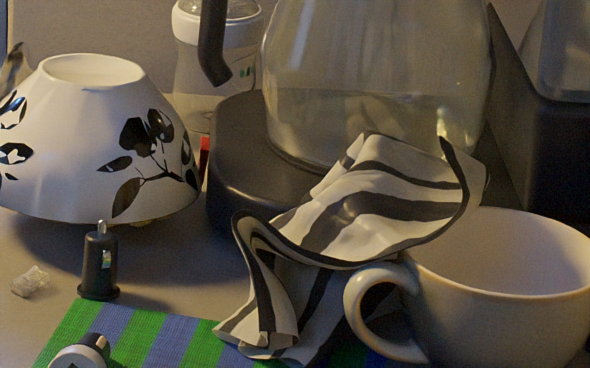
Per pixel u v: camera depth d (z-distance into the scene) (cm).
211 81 99.3
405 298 78.7
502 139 97.5
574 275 81.1
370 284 76.9
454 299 75.4
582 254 80.7
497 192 93.5
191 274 91.5
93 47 124.3
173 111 96.2
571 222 89.8
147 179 91.6
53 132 91.5
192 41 110.2
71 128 91.4
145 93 94.2
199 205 100.8
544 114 87.7
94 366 75.9
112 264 87.6
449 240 83.9
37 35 124.4
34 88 94.0
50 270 91.4
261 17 111.0
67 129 91.4
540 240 83.0
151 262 92.8
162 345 82.9
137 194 91.2
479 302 74.8
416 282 77.2
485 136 102.1
